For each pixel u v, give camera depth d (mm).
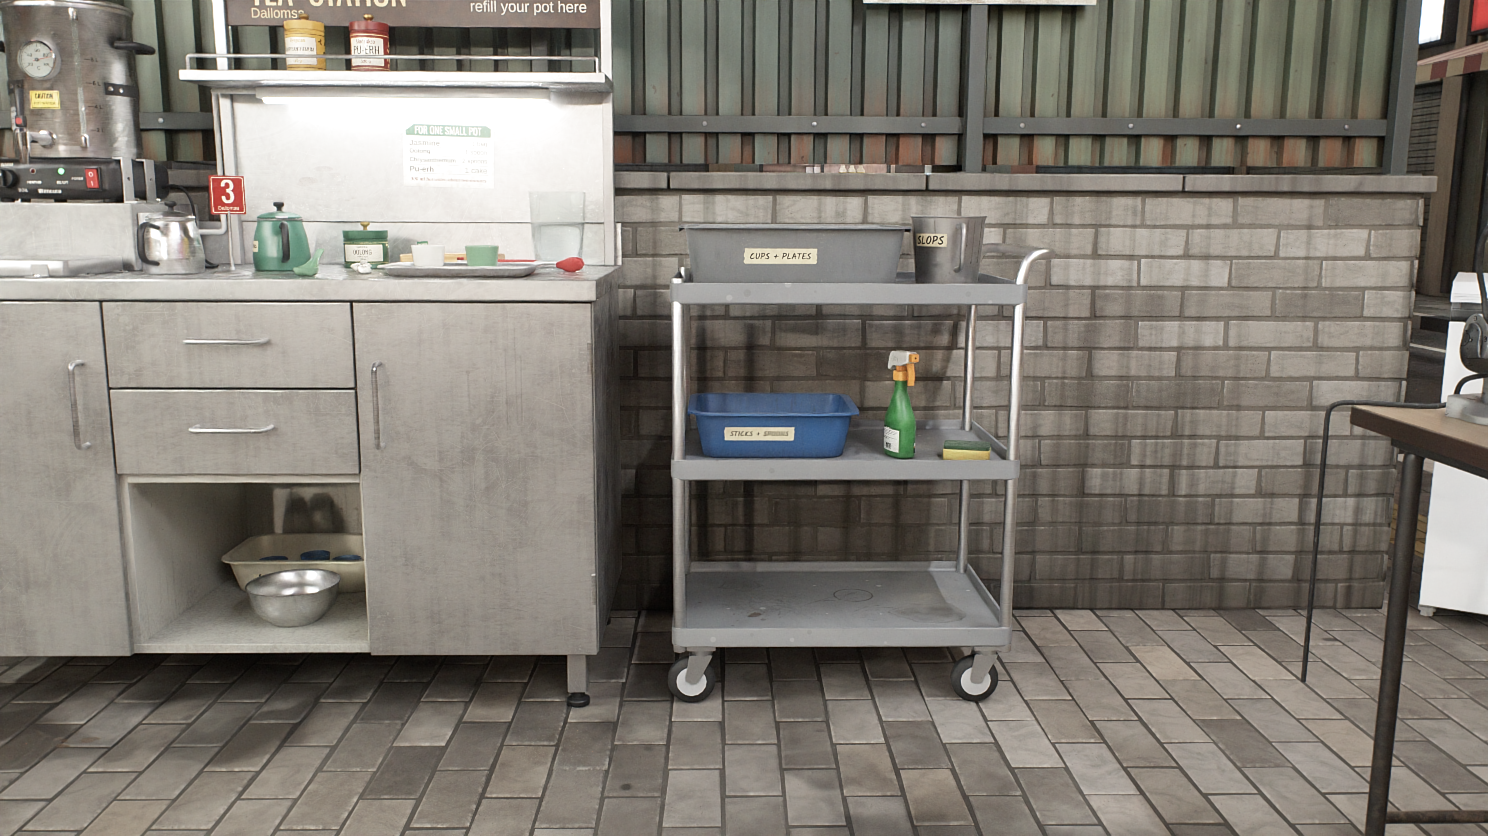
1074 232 2879
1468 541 2876
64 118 2430
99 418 2265
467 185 2767
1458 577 2898
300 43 2560
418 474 2296
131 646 2351
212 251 2790
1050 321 2916
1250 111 2944
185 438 2275
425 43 2898
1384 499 3010
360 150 2749
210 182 2264
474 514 2311
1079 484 2988
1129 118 2925
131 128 2537
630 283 2880
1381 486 3002
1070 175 2834
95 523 2300
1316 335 2936
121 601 2328
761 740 2288
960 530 2835
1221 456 2980
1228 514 3006
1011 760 2212
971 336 2751
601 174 2769
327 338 2247
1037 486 2985
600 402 2405
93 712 2404
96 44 2444
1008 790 2095
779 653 2743
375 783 2113
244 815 2000
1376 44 2920
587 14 2703
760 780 2129
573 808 2025
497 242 2799
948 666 2669
